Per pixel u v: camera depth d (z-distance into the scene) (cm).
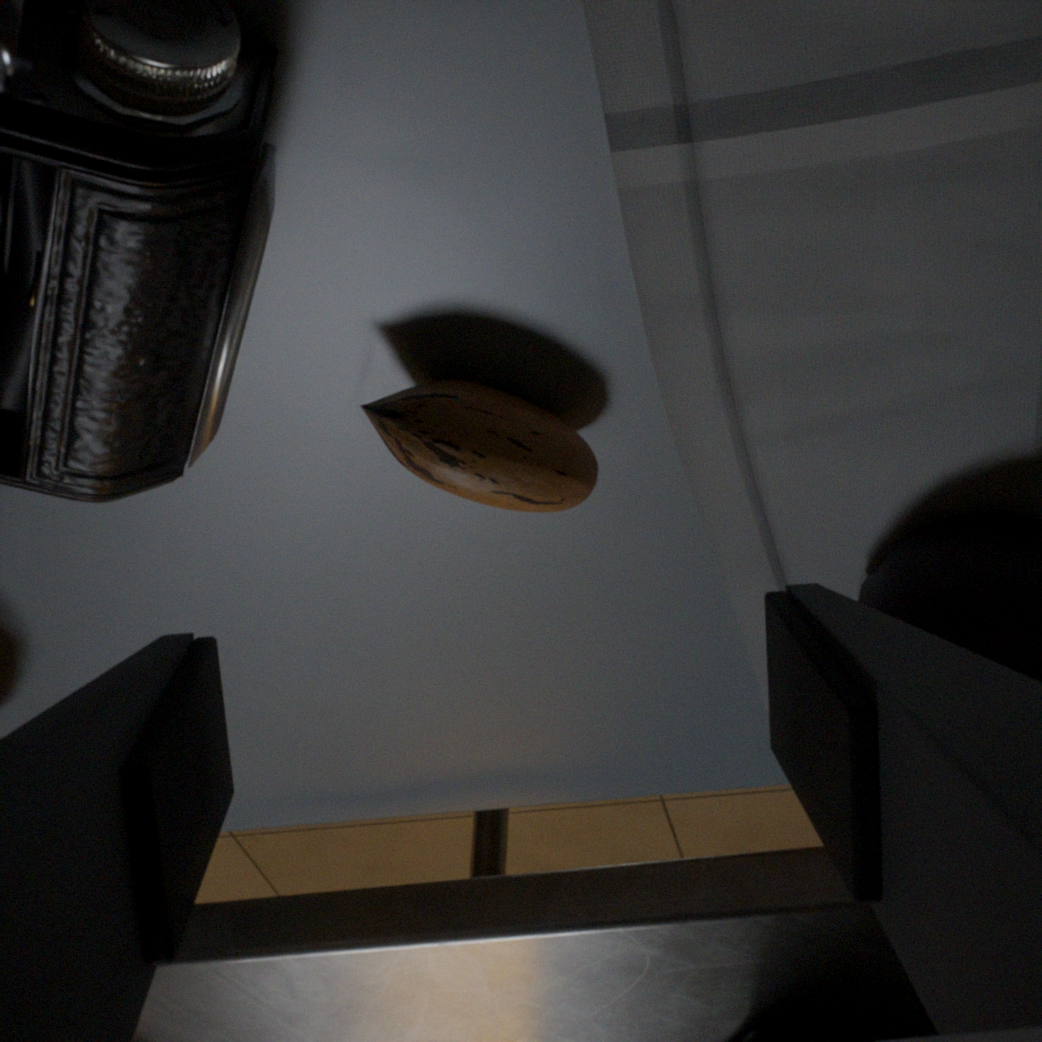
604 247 25.2
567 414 28.2
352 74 22.9
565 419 28.3
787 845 217.0
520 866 224.9
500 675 34.6
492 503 27.3
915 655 11.6
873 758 11.2
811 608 13.3
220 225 22.0
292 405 28.3
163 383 24.1
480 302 26.2
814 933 43.6
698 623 32.8
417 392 26.7
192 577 32.3
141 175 20.7
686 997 47.2
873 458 28.6
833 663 12.1
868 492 29.3
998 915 8.7
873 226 24.6
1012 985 8.6
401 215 24.9
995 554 28.7
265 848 224.0
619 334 26.6
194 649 13.7
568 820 214.3
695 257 25.2
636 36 22.2
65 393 23.7
